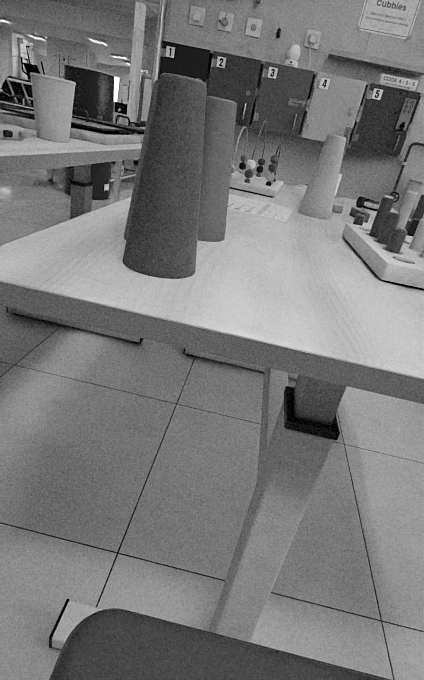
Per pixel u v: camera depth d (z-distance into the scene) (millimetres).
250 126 2515
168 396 1501
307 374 332
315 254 620
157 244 392
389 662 840
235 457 1285
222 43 2493
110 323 337
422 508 1241
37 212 3422
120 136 994
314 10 2365
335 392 442
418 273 537
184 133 359
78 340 1731
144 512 1046
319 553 1036
